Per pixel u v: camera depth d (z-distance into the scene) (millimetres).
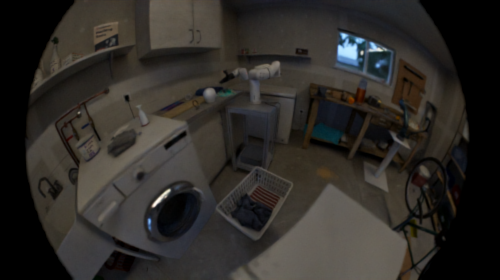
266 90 1650
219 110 1152
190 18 681
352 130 1834
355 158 1606
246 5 1374
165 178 531
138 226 365
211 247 797
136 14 387
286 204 1150
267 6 1283
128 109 744
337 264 157
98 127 506
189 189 653
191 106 973
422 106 649
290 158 1732
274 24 1465
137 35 513
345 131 1870
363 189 1108
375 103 1253
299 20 1262
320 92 1220
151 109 970
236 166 1490
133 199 358
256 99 1087
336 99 1294
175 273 529
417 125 691
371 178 1199
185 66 1177
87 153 299
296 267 183
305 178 1412
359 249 166
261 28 1589
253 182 1330
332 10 898
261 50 1841
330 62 1456
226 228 961
